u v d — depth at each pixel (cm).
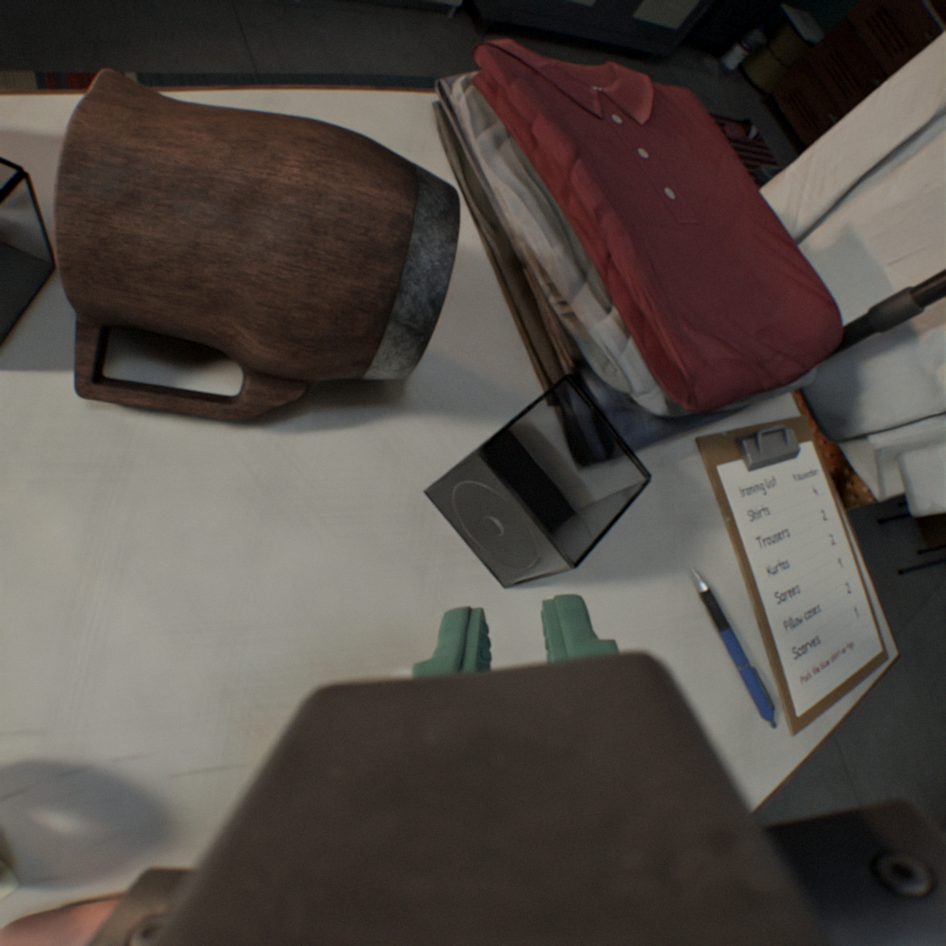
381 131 42.9
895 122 54.2
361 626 31.2
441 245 26.0
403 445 35.5
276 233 22.7
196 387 31.2
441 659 12.5
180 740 25.6
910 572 184.7
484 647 14.6
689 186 44.8
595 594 38.0
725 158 48.8
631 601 39.0
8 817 21.5
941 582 192.9
